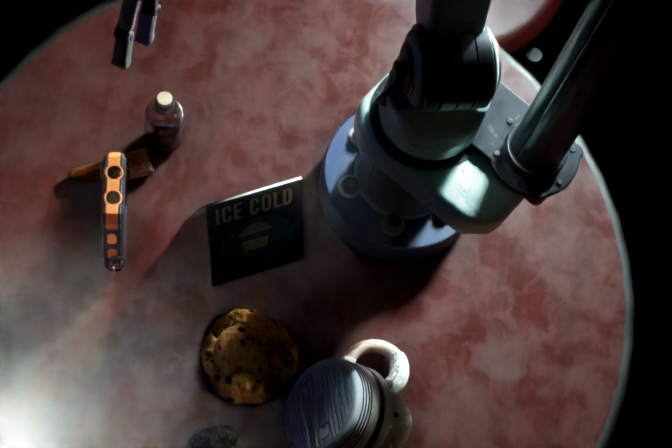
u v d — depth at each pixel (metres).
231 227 1.423
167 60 1.580
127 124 1.546
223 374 1.437
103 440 1.417
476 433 1.466
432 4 1.227
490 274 1.532
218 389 1.433
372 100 1.382
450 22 1.241
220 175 1.537
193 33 1.597
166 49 1.585
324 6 1.629
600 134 2.819
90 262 1.484
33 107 1.540
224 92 1.574
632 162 2.804
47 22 2.764
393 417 1.399
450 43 1.250
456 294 1.519
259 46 1.600
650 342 2.669
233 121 1.563
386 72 1.608
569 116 1.245
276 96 1.580
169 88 1.568
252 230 1.440
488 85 1.259
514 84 1.622
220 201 1.386
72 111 1.544
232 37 1.601
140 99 1.559
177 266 1.494
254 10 1.617
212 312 1.480
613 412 1.492
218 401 1.446
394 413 1.400
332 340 1.484
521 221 1.560
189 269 1.494
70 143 1.530
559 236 1.559
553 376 1.498
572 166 1.375
